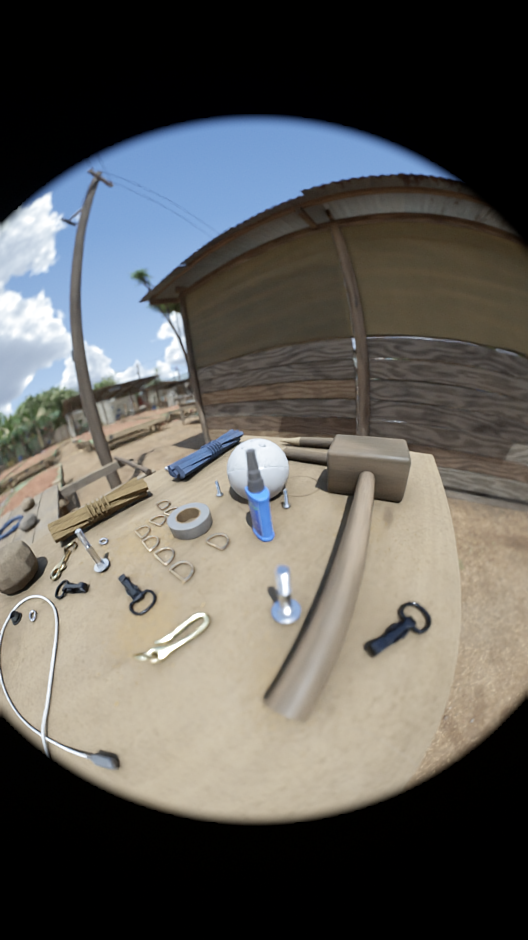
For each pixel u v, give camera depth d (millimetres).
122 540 261
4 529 583
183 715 68
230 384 2334
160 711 68
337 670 94
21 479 4803
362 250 890
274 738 53
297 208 687
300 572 187
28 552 167
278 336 1739
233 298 1778
